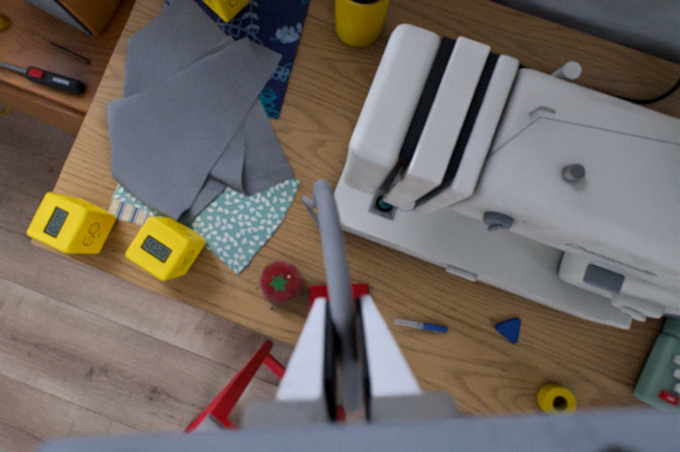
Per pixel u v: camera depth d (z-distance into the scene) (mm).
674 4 496
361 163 260
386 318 521
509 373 513
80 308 1281
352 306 94
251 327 524
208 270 530
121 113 518
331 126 542
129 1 658
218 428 638
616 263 286
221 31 552
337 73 548
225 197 537
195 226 534
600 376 510
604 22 561
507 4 593
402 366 75
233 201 536
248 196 536
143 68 548
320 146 541
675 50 563
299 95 547
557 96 248
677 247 240
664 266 251
